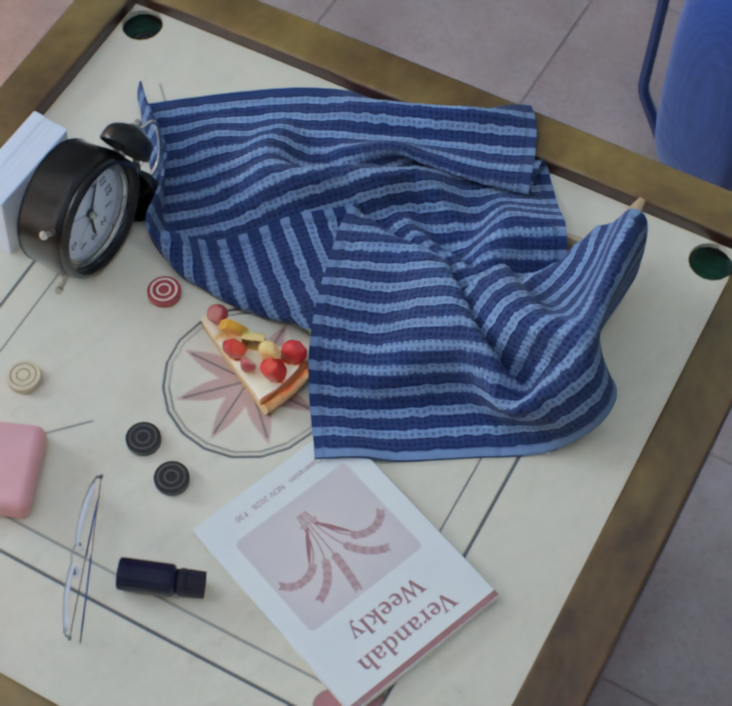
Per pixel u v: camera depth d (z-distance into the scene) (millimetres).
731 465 1884
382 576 1278
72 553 1297
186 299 1423
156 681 1242
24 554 1297
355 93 1540
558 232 1415
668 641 1771
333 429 1342
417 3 2260
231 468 1337
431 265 1382
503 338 1323
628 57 2208
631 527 1290
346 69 1539
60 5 2263
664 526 1291
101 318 1413
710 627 1779
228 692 1237
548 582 1283
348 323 1380
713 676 1749
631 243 1315
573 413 1305
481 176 1472
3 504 1295
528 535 1305
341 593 1270
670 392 1373
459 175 1475
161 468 1329
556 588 1281
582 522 1310
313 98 1537
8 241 1431
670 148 2036
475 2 2261
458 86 1527
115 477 1333
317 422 1345
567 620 1250
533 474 1333
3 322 1411
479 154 1487
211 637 1260
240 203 1462
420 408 1360
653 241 1454
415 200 1462
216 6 1582
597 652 1236
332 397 1361
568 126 1502
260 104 1534
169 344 1399
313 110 1530
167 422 1359
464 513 1315
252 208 1458
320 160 1498
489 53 2212
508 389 1315
